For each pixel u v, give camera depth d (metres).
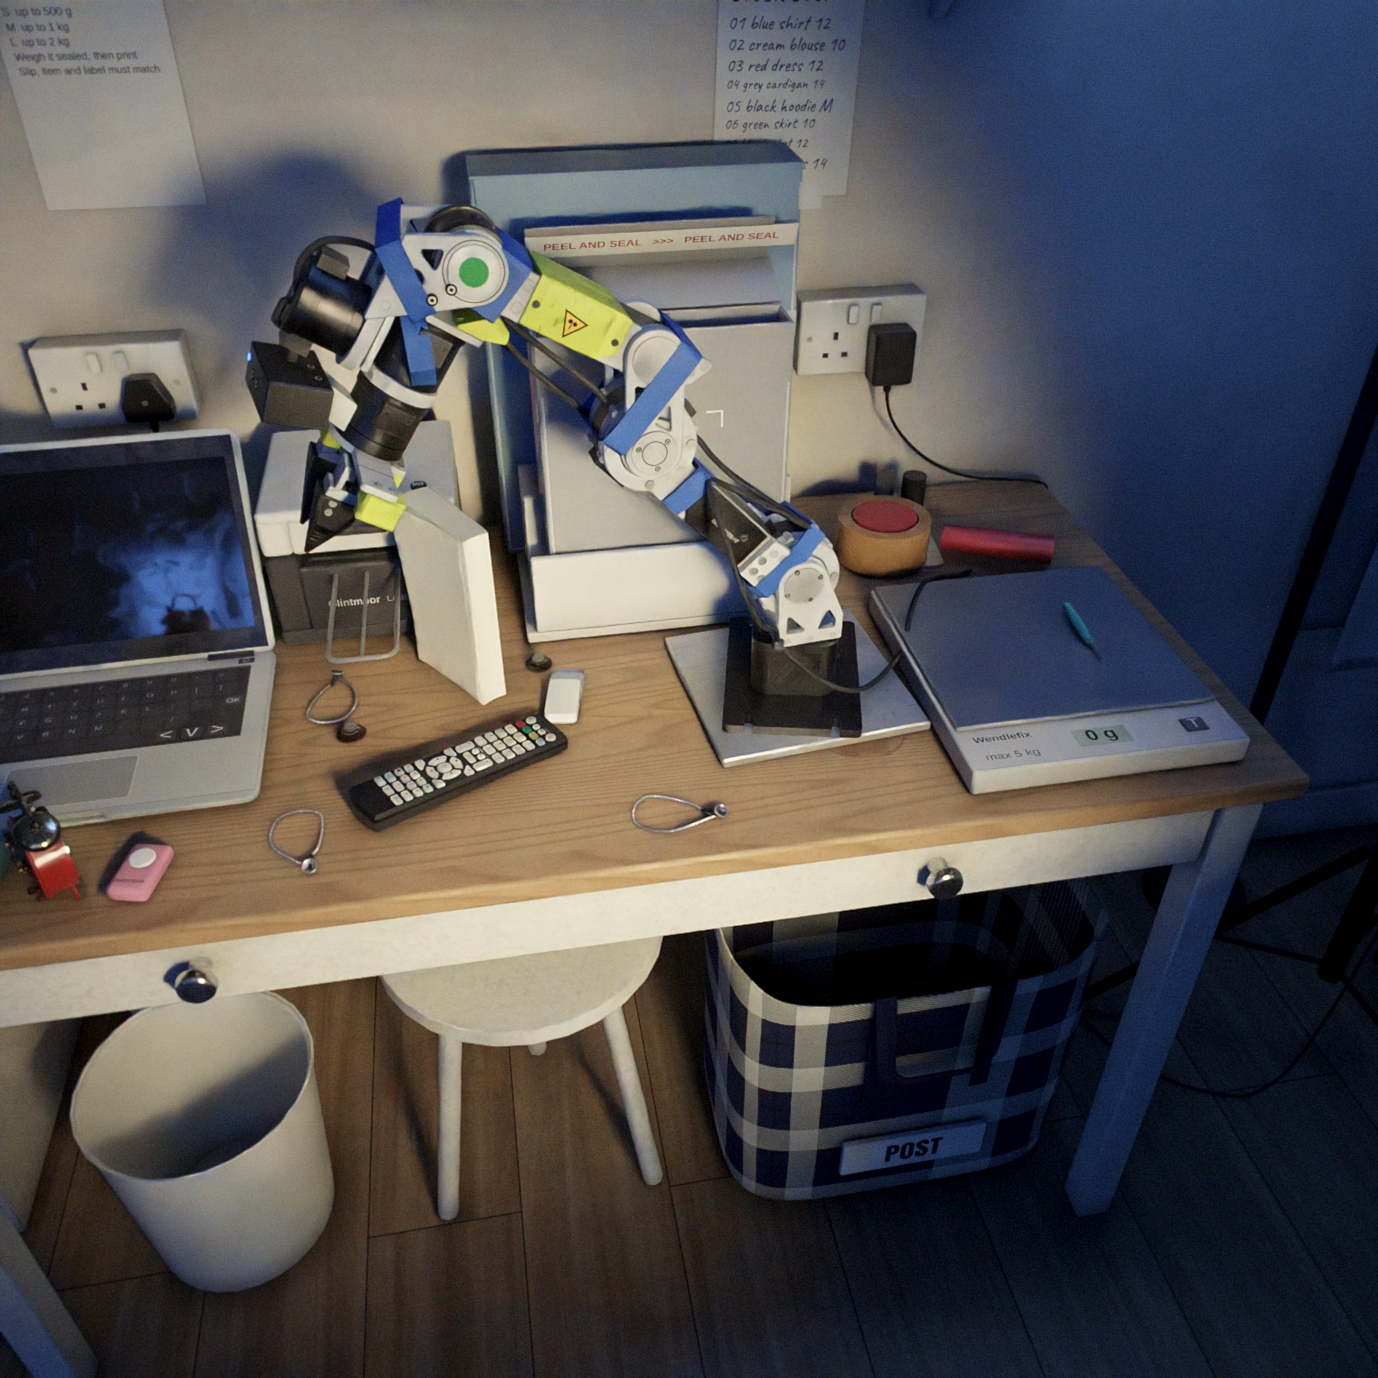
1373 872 1.449
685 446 0.961
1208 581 1.716
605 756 1.090
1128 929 1.899
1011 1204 1.529
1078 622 1.185
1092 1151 1.449
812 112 1.243
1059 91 1.277
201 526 1.152
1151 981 1.264
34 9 1.072
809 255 1.332
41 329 1.232
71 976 0.970
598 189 1.135
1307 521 1.685
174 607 1.170
